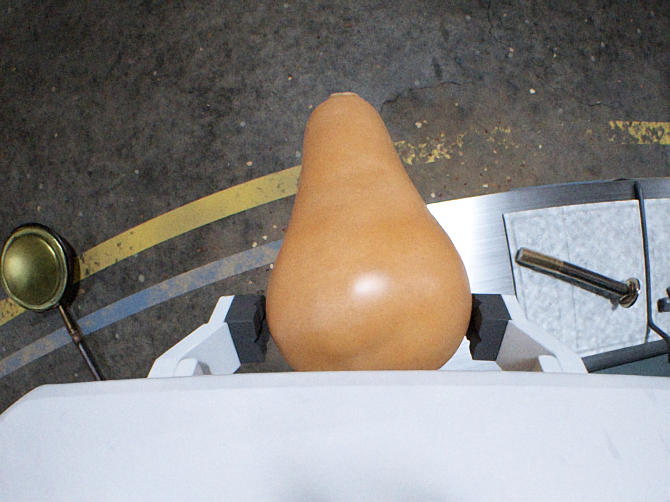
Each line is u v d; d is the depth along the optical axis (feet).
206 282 3.545
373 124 0.365
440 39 2.680
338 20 2.544
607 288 1.337
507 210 1.288
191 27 2.411
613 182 1.243
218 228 3.338
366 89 2.884
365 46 2.686
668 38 2.557
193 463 0.226
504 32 2.644
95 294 3.448
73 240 3.173
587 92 2.914
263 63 2.682
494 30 2.636
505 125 3.085
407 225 0.318
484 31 2.642
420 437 0.242
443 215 1.287
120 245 3.277
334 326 0.319
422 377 0.274
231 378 0.271
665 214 1.283
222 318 0.359
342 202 0.322
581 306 1.443
